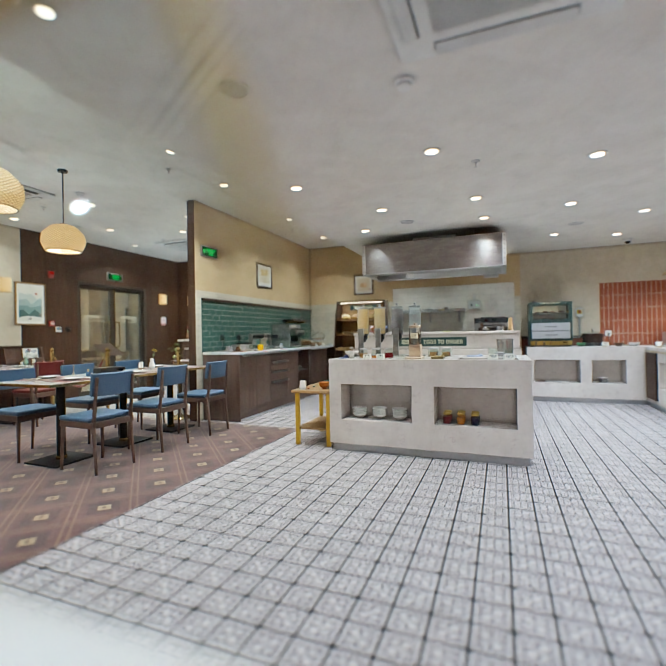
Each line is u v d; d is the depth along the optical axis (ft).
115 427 17.659
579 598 5.890
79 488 10.576
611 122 9.475
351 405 14.453
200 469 11.911
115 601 6.008
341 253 29.152
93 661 0.960
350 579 6.439
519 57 7.167
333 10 6.053
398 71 7.487
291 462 12.413
